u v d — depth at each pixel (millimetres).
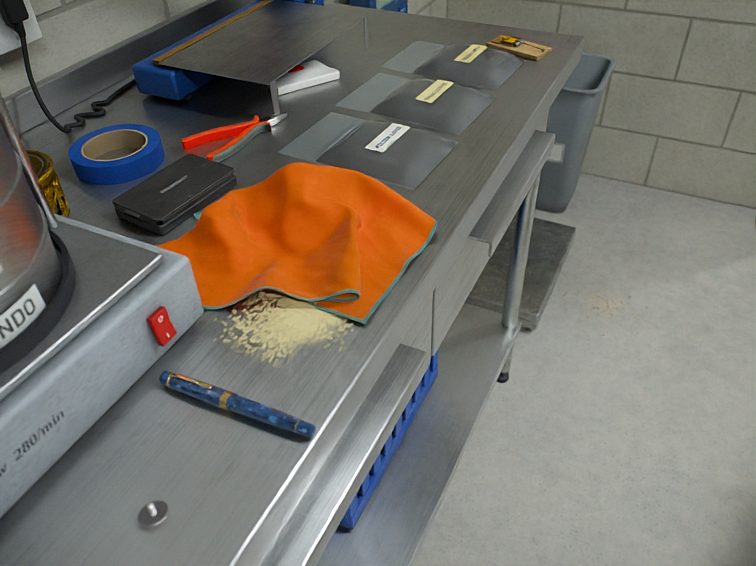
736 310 1839
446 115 871
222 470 476
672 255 2036
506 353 1471
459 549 1328
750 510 1375
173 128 895
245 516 447
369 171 783
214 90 987
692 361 1698
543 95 940
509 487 1433
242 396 529
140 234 706
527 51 1050
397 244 671
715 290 1906
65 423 470
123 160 781
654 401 1602
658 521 1362
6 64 875
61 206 720
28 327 450
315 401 523
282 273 635
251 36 999
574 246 2085
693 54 2008
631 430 1539
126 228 715
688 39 1989
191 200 718
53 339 460
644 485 1427
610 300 1886
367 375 560
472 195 745
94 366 481
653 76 2100
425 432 1312
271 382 539
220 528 441
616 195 2302
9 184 427
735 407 1581
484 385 1401
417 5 2042
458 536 1350
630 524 1359
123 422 512
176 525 444
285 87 963
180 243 676
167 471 477
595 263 2017
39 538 439
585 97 1903
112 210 743
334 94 964
